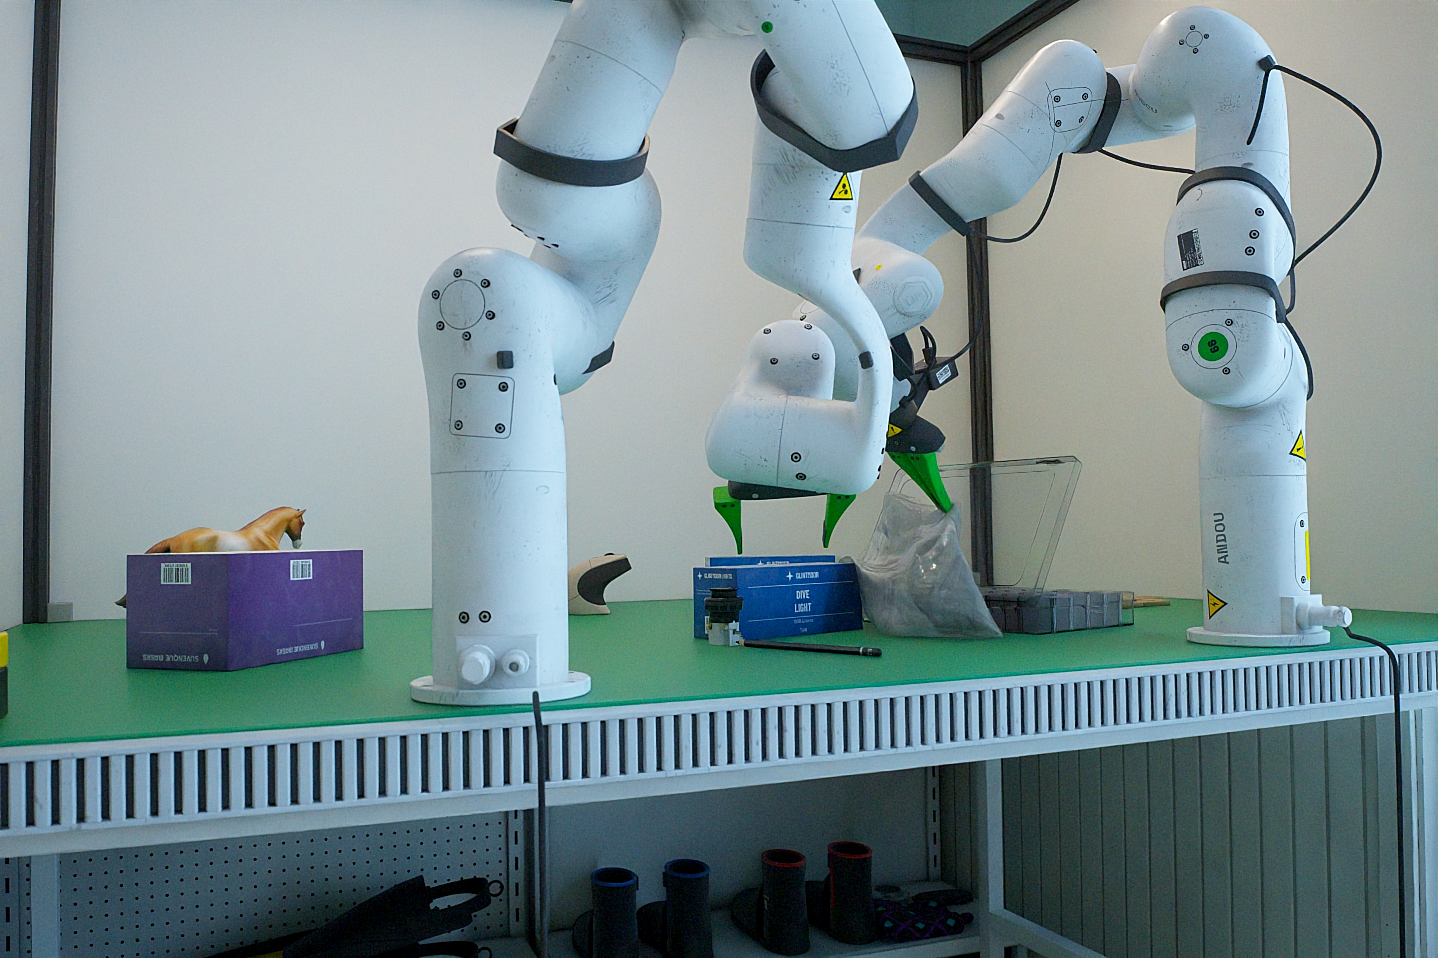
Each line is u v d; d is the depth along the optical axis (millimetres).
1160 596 1686
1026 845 2324
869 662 984
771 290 2073
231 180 1740
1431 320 1378
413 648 1169
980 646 1100
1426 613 1375
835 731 805
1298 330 1559
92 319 1659
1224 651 1012
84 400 1650
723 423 918
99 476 1653
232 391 1727
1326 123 1514
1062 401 2017
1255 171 1025
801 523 2074
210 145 1730
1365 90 1459
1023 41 2114
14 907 1961
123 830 671
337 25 1809
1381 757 1547
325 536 1768
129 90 1691
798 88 778
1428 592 1382
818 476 915
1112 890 2078
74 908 2002
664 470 1981
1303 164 1549
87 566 1642
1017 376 2135
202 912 2074
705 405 2015
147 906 2043
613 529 1942
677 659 1032
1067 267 2004
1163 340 1793
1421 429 1391
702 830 2411
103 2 1682
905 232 1231
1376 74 1444
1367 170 1458
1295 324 1563
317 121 1791
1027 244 2107
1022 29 2083
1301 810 1686
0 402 1435
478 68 1891
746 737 783
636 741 751
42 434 1602
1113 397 1898
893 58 792
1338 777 1626
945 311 2211
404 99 1844
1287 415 1073
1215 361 1014
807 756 796
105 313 1666
